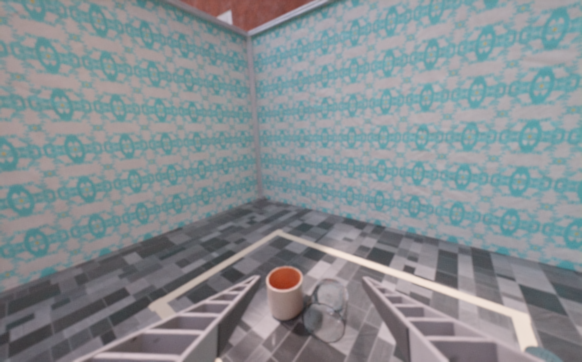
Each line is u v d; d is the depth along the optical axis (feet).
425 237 2.509
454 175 2.251
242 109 3.637
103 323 1.485
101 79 2.172
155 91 2.569
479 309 1.503
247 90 3.674
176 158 2.859
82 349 1.307
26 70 1.793
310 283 1.811
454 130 2.170
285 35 3.129
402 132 2.464
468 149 2.135
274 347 1.283
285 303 1.406
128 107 2.377
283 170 3.736
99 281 1.919
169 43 2.628
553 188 1.843
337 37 2.680
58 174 2.011
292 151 3.520
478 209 2.190
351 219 3.077
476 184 2.156
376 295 0.401
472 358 0.240
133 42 2.345
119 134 2.342
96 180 2.234
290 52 3.139
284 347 1.281
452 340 0.244
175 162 2.854
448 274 1.869
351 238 2.539
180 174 2.926
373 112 2.611
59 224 2.056
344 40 2.636
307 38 2.929
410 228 2.641
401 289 1.712
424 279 1.817
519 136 1.900
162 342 0.261
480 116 2.028
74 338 1.380
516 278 1.795
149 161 2.606
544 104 1.772
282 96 3.402
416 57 2.232
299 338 1.334
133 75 2.379
